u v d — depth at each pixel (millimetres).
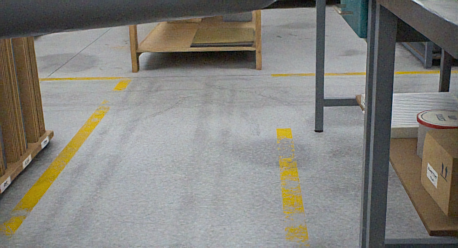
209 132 3098
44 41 5584
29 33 284
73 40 5591
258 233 2099
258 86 3907
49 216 2263
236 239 2064
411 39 1573
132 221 2208
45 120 3360
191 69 4395
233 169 2636
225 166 2670
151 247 2029
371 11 1476
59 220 2231
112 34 5829
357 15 1593
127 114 3422
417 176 2043
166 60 4696
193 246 2028
